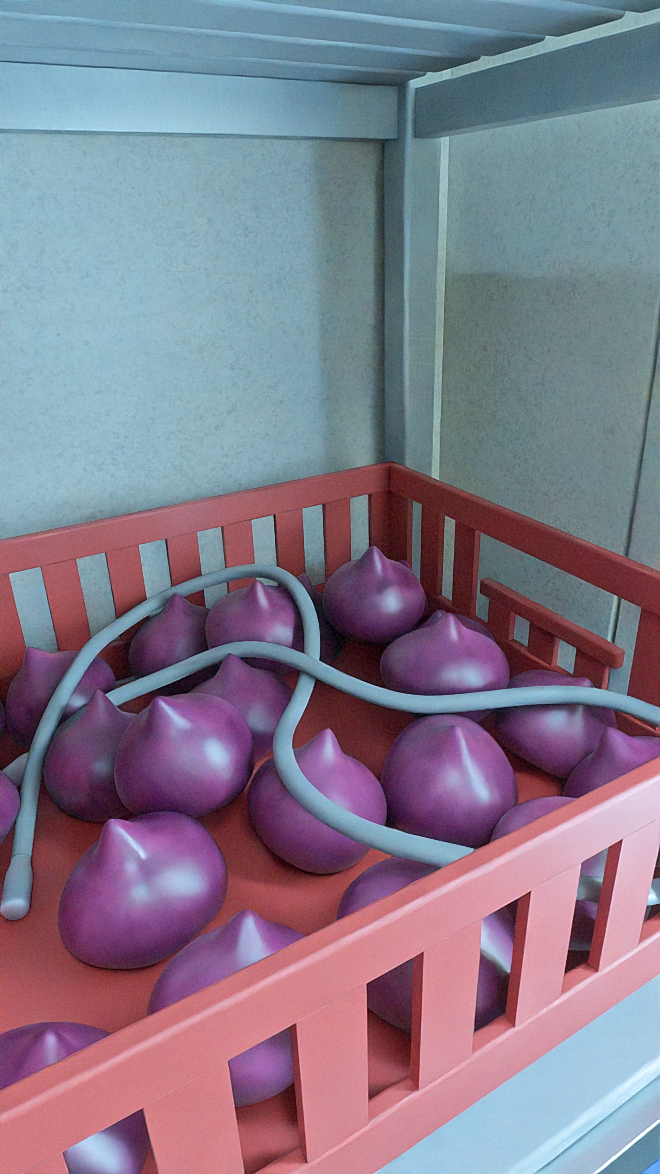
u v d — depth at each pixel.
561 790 0.413
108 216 0.486
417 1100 0.245
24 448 0.511
